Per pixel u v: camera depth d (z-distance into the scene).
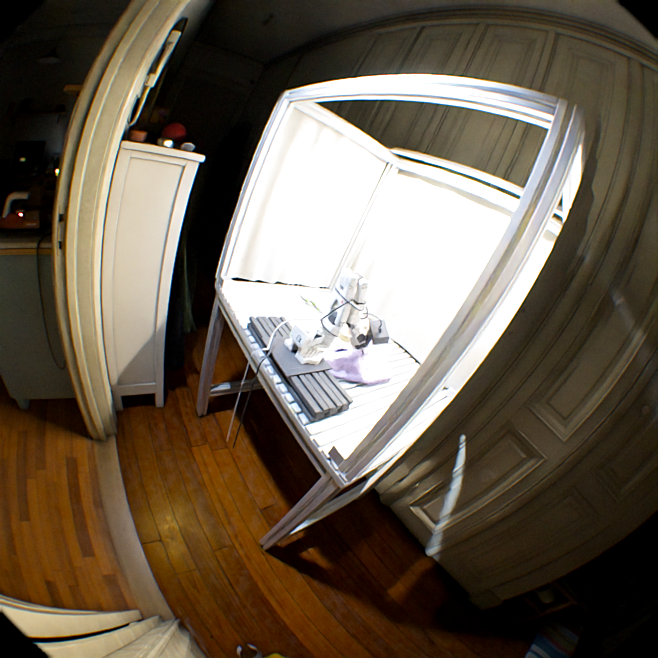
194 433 1.209
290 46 1.914
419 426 0.709
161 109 0.943
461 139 0.940
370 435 0.431
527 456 0.781
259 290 1.034
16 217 0.417
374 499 1.284
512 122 0.736
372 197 1.144
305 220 1.049
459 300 0.932
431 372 0.361
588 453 0.578
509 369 0.860
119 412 1.064
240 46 2.019
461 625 0.615
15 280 0.484
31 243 0.475
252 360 0.766
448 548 0.946
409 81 0.336
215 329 1.038
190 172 0.708
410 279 1.077
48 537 0.366
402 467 1.211
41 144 1.352
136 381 1.060
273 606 0.625
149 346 1.009
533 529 0.680
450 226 0.942
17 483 0.420
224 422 1.357
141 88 0.431
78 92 0.365
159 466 0.962
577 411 0.654
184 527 0.785
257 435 1.381
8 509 0.292
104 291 0.749
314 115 0.731
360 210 1.183
